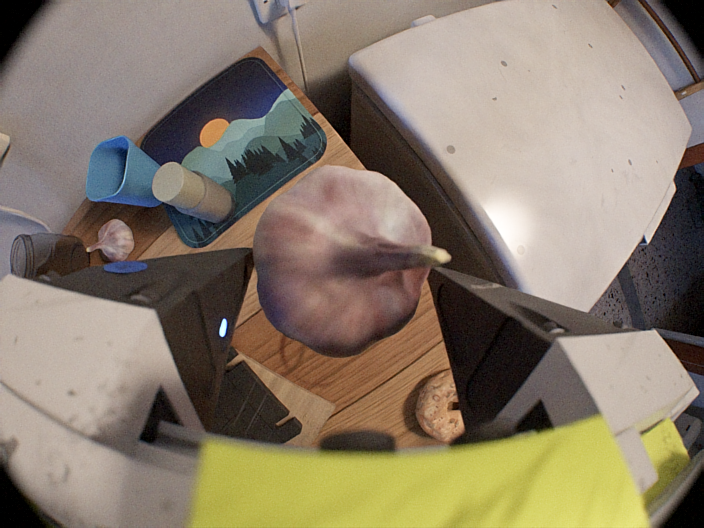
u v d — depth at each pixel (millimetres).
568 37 364
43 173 217
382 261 59
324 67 480
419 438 324
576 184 360
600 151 363
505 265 370
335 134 322
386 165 548
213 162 316
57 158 224
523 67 360
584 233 360
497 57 359
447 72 356
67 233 312
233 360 309
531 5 362
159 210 317
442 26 357
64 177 257
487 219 358
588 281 360
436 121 355
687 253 1263
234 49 310
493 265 422
